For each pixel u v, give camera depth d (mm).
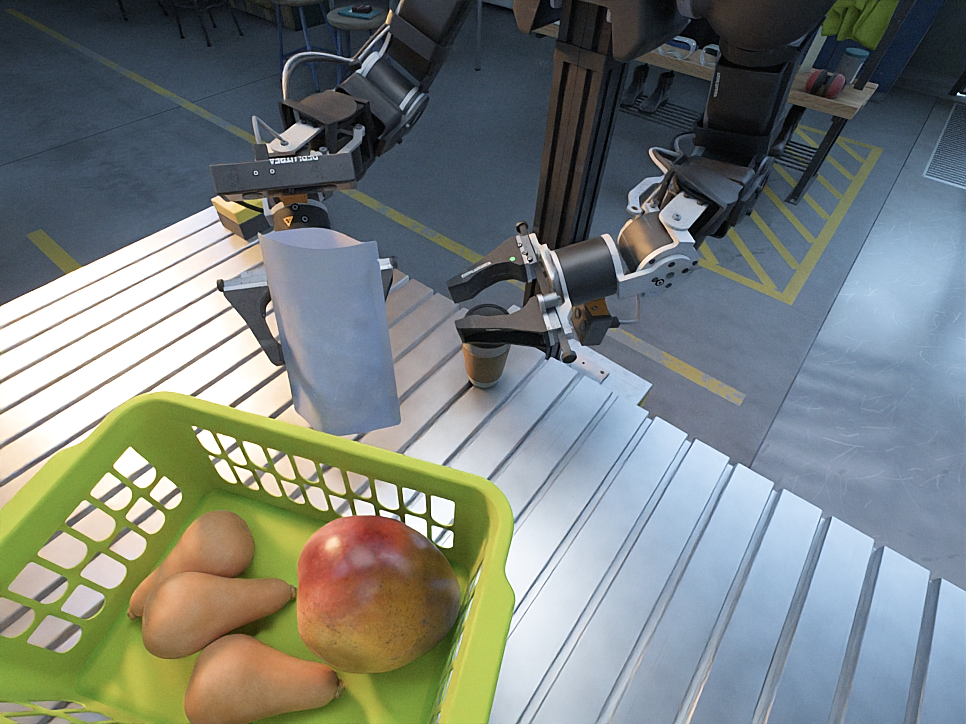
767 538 524
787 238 2144
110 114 2761
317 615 357
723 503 549
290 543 506
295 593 469
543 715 420
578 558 506
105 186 2282
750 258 2046
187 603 390
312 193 504
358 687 427
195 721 370
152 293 747
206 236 843
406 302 748
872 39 1890
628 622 468
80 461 404
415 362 671
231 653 389
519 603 478
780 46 398
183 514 514
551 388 648
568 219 635
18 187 2259
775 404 1559
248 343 686
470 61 3419
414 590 375
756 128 478
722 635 464
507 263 470
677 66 2078
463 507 418
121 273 775
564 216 648
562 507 541
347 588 356
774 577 498
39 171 2353
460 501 413
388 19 557
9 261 1920
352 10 2528
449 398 633
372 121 572
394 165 2470
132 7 4019
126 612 461
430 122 2792
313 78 2972
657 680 438
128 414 438
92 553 424
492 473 567
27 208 2154
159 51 3401
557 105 552
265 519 522
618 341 1721
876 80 3038
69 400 617
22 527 370
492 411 624
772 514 542
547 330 413
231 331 700
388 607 362
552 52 3574
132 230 2069
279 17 2851
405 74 3240
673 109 2688
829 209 2303
